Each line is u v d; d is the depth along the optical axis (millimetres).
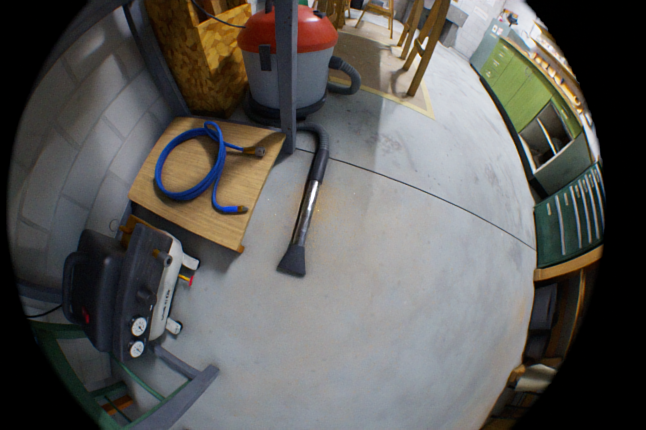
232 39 450
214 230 424
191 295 454
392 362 407
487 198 628
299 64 420
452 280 499
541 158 661
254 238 526
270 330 440
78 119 175
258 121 650
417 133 712
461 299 473
